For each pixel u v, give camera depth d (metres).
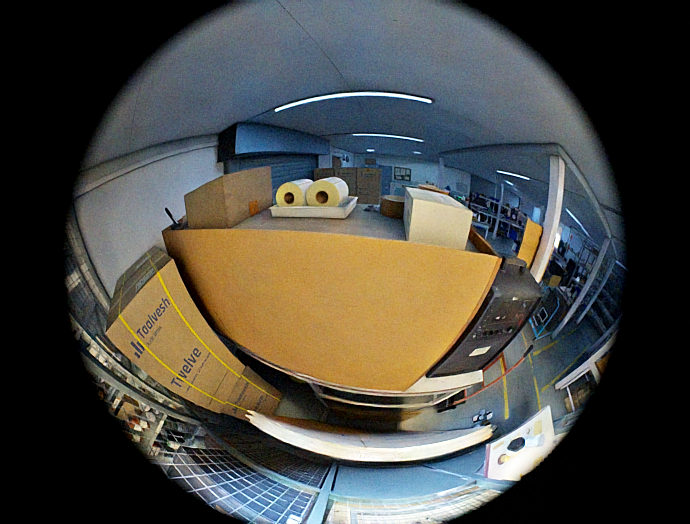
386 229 0.373
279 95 0.565
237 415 0.475
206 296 0.594
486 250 0.256
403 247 0.253
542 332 0.795
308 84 0.496
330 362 0.518
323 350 0.476
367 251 0.272
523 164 0.693
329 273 0.312
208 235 0.362
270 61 0.182
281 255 0.320
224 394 0.464
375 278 0.294
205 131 0.611
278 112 0.881
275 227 0.398
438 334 0.332
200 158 0.764
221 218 0.409
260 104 0.614
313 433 0.294
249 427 0.641
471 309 0.276
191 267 0.516
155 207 0.459
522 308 0.307
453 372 0.585
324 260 0.301
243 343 0.742
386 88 0.545
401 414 0.661
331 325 0.392
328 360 0.512
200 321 0.467
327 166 3.733
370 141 2.893
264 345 0.618
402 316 0.325
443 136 1.370
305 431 0.291
